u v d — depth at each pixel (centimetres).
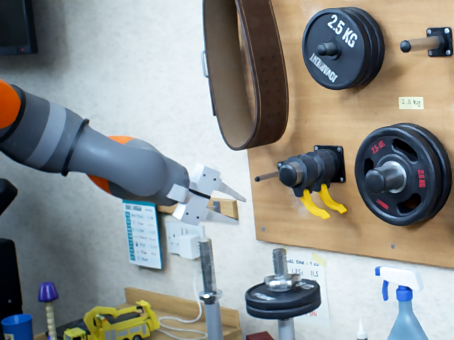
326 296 206.8
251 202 217.4
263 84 191.5
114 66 241.8
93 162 177.7
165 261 242.1
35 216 278.9
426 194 173.0
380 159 178.5
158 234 237.1
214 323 167.5
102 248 259.4
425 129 176.8
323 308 208.0
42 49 261.5
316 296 153.4
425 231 184.0
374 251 193.4
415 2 176.3
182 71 225.1
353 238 196.5
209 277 166.5
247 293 154.7
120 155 179.7
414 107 180.5
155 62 231.0
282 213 208.8
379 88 185.3
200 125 224.2
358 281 200.1
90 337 208.9
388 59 182.6
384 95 184.8
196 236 229.0
